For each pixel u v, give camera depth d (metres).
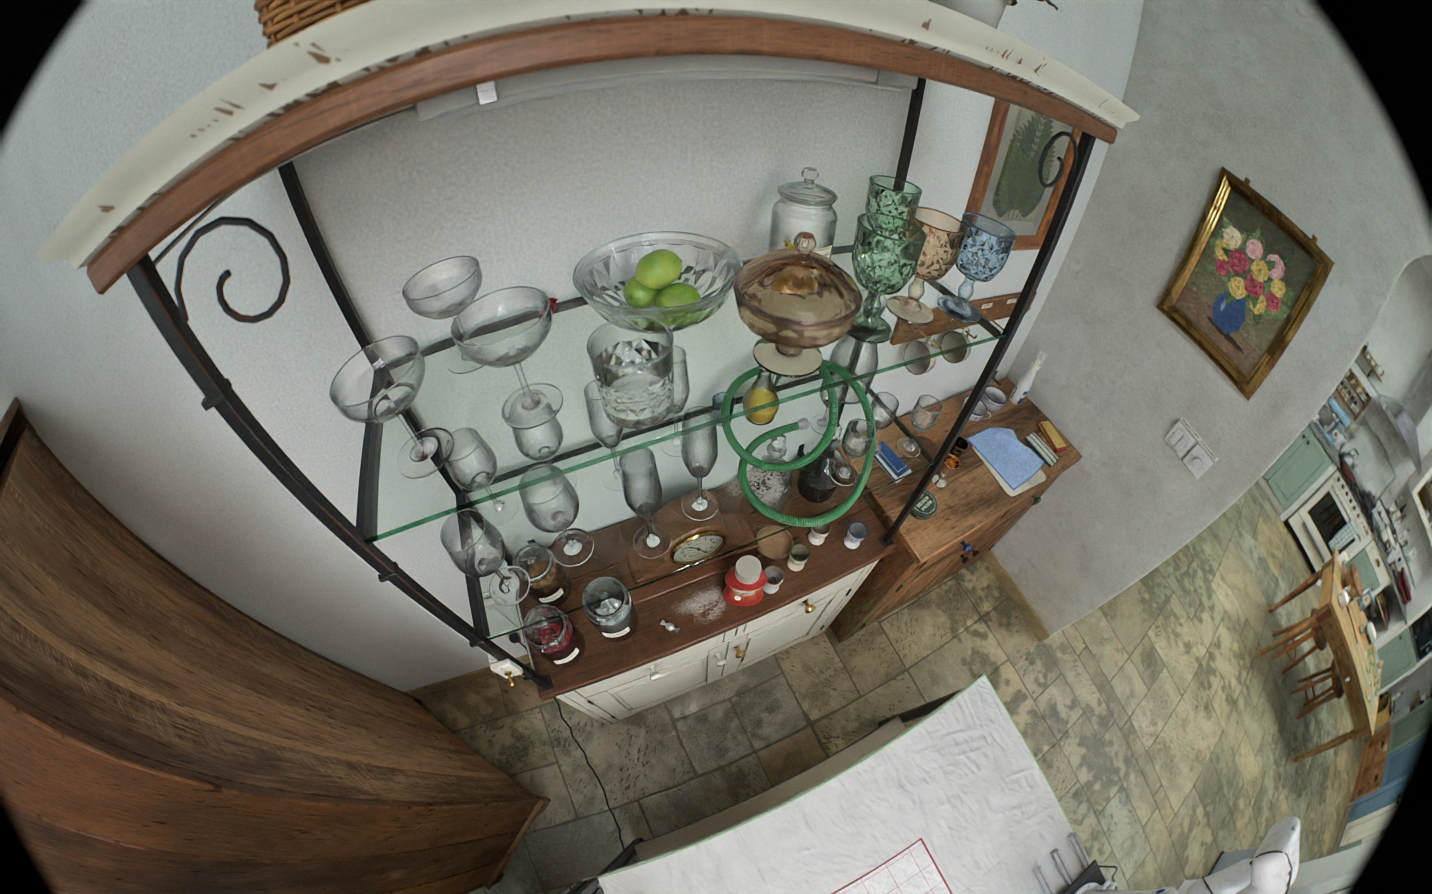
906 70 0.214
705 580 1.065
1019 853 0.641
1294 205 0.286
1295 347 0.434
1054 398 1.347
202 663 0.414
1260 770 0.840
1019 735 0.825
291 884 0.313
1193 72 0.364
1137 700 1.385
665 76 0.302
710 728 1.535
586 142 0.488
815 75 0.340
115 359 0.285
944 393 1.418
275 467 0.265
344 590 0.914
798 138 0.586
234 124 0.095
